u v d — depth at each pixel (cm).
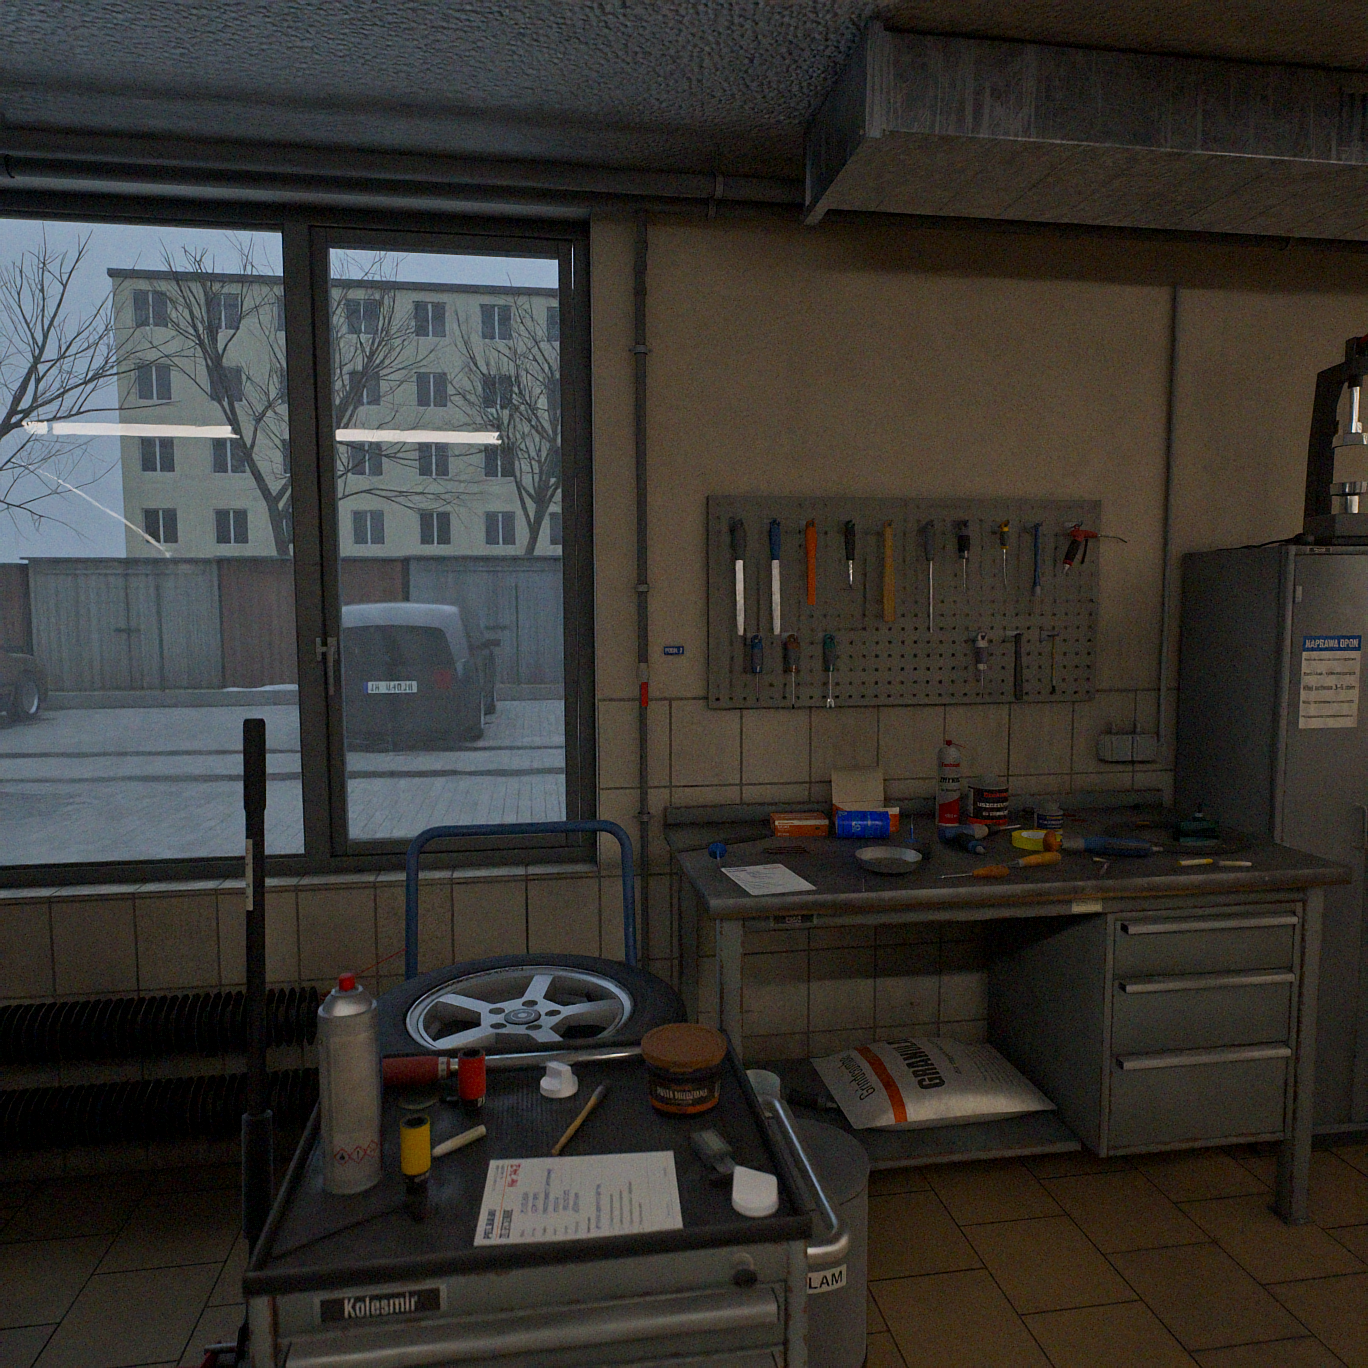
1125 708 290.4
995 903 211.2
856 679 274.6
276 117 227.2
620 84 213.3
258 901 179.8
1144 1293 211.0
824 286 266.4
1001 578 278.7
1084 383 280.2
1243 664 264.4
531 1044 137.8
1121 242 278.4
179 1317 204.9
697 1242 97.0
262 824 180.9
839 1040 285.1
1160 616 289.9
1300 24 191.9
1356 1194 245.7
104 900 250.9
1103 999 222.4
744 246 262.2
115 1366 191.9
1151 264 280.3
